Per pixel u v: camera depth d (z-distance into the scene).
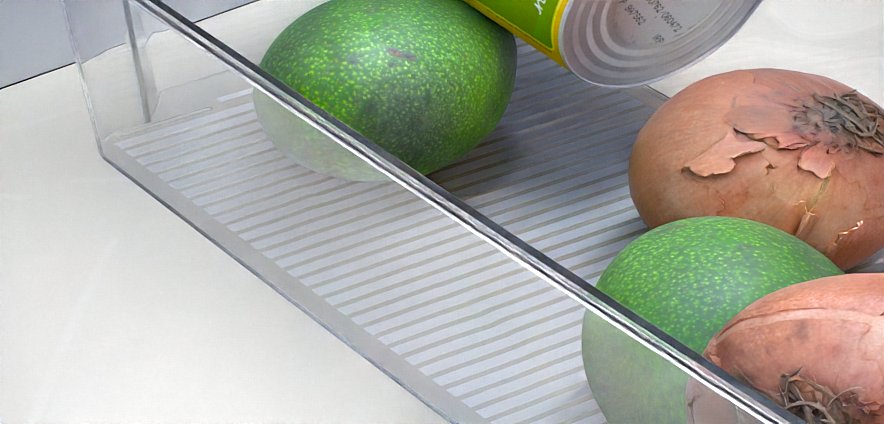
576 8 0.679
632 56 0.710
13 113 0.774
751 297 0.588
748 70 0.680
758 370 0.525
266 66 0.713
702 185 0.656
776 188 0.651
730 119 0.658
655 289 0.596
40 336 0.672
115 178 0.742
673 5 0.703
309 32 0.705
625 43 0.704
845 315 0.524
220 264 0.703
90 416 0.642
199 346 0.668
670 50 0.719
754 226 0.614
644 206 0.676
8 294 0.689
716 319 0.585
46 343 0.669
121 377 0.656
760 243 0.604
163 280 0.695
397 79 0.690
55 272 0.698
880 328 0.520
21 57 0.785
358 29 0.698
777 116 0.657
